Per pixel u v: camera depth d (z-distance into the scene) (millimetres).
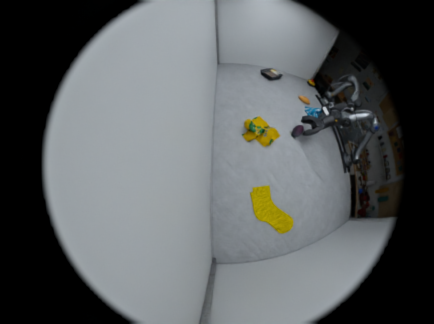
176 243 97
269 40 414
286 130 520
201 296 115
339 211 382
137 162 56
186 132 154
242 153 486
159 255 59
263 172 463
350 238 171
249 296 141
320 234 360
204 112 291
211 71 381
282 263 287
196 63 154
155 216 70
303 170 462
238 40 470
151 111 65
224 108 555
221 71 674
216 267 324
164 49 50
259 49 535
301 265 223
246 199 434
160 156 86
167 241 79
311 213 402
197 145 226
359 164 611
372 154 433
